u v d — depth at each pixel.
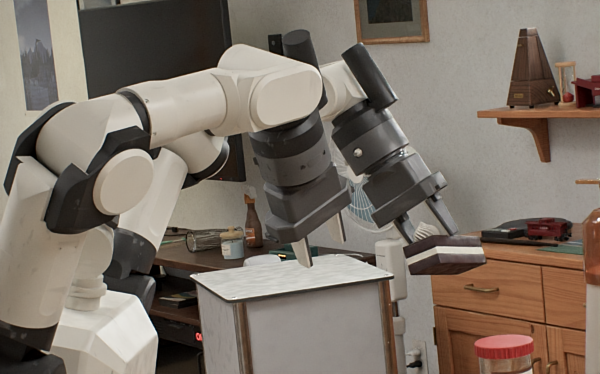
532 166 4.263
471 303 3.911
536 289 3.686
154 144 1.597
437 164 4.631
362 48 2.040
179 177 2.165
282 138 1.728
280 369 3.672
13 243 1.556
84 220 1.537
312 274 3.850
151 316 5.553
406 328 4.900
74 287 1.829
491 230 3.997
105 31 5.619
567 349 3.623
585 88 3.869
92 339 1.749
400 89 4.733
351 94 2.031
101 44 5.664
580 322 3.570
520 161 4.303
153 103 1.581
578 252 3.634
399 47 4.705
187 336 5.326
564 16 4.063
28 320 1.583
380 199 2.060
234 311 3.625
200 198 5.951
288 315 3.666
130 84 5.510
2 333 1.587
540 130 4.166
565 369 3.645
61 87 6.919
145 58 5.378
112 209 1.549
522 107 4.068
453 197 4.588
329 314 3.695
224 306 3.740
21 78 7.298
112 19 5.554
